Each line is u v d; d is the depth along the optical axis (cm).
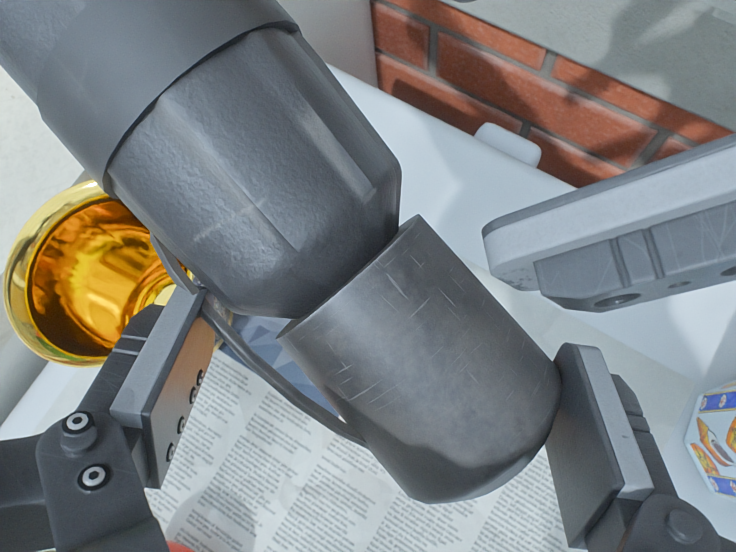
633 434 10.3
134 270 34.0
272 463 33.5
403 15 53.5
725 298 33.6
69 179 33.0
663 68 39.3
